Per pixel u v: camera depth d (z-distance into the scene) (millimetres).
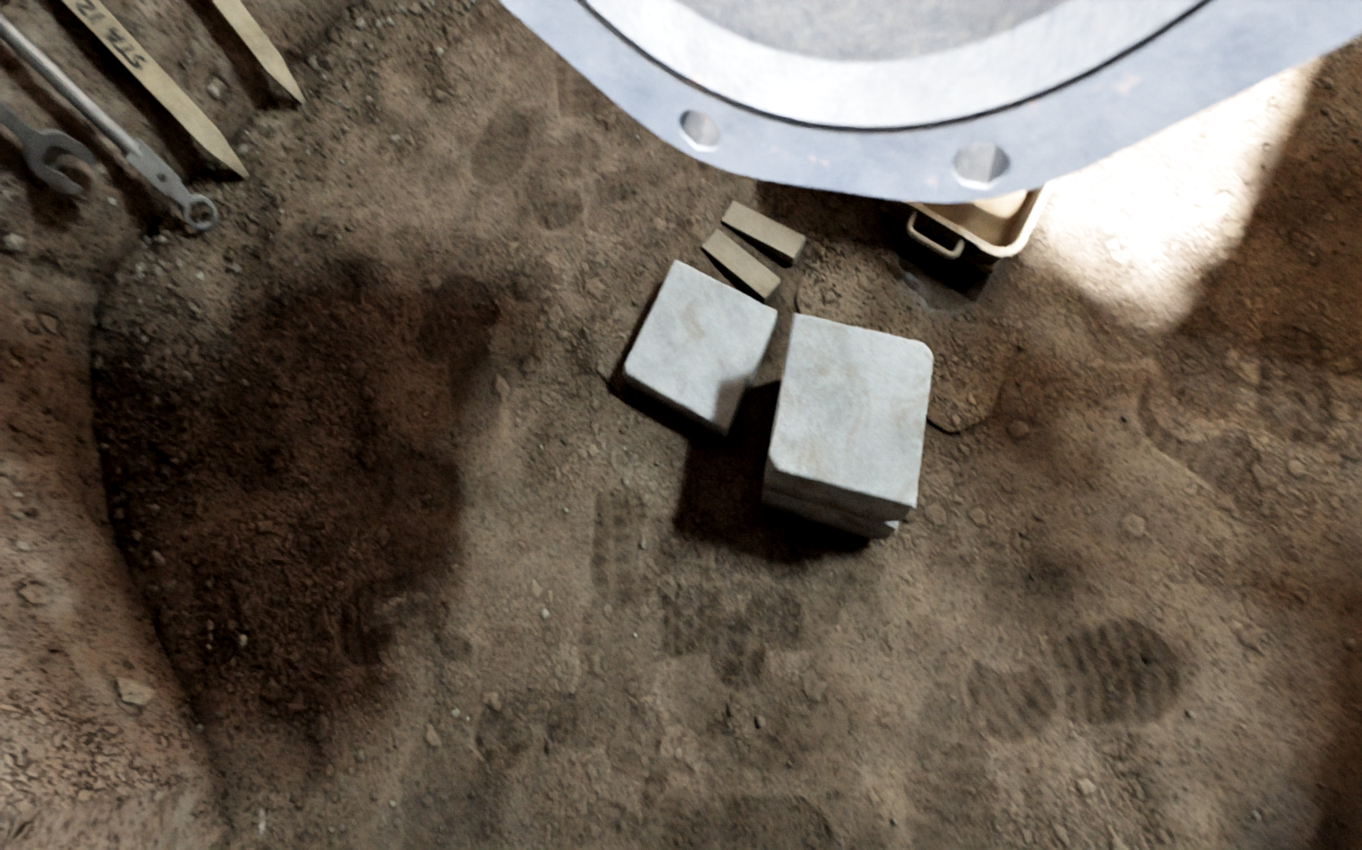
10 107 1014
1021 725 889
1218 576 920
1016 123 254
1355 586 901
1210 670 888
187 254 1227
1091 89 231
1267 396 984
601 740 929
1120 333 1030
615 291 1131
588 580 993
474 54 1305
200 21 1164
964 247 1051
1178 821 843
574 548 1008
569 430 1064
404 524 1042
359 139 1271
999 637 923
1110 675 897
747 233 1125
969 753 885
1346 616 892
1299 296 1023
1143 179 1102
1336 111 1107
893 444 821
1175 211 1081
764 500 974
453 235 1191
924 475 995
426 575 1016
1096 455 981
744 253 1112
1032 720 889
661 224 1160
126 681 902
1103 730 879
